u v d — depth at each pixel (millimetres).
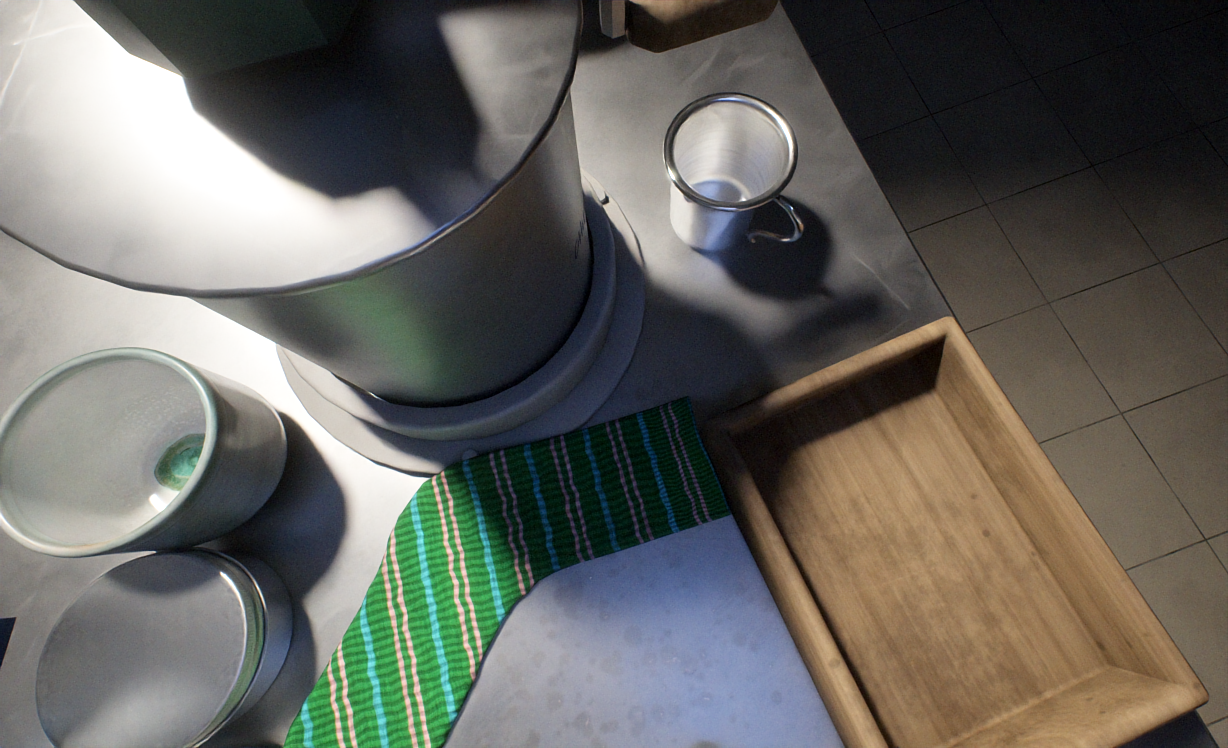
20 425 259
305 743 279
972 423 304
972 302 1286
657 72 390
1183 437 1208
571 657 295
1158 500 1176
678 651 296
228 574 272
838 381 289
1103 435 1209
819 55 1460
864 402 322
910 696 284
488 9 155
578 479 314
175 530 256
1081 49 1456
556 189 194
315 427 326
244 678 265
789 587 263
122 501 297
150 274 138
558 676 293
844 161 371
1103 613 277
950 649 289
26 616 302
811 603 260
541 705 290
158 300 347
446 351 218
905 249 355
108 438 297
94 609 267
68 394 270
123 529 284
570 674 293
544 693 291
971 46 1462
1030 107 1415
